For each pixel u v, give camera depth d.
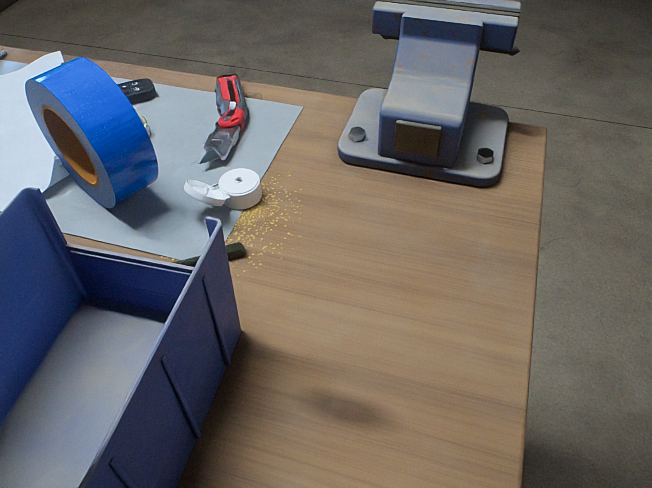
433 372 0.420
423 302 0.464
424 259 0.496
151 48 2.536
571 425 1.294
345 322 0.453
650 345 1.431
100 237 0.522
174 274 0.412
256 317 0.458
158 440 0.321
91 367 0.426
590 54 2.404
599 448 1.256
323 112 0.650
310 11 2.740
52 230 0.414
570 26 2.576
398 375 0.419
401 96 0.541
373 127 0.605
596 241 1.676
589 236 1.691
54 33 2.663
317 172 0.579
